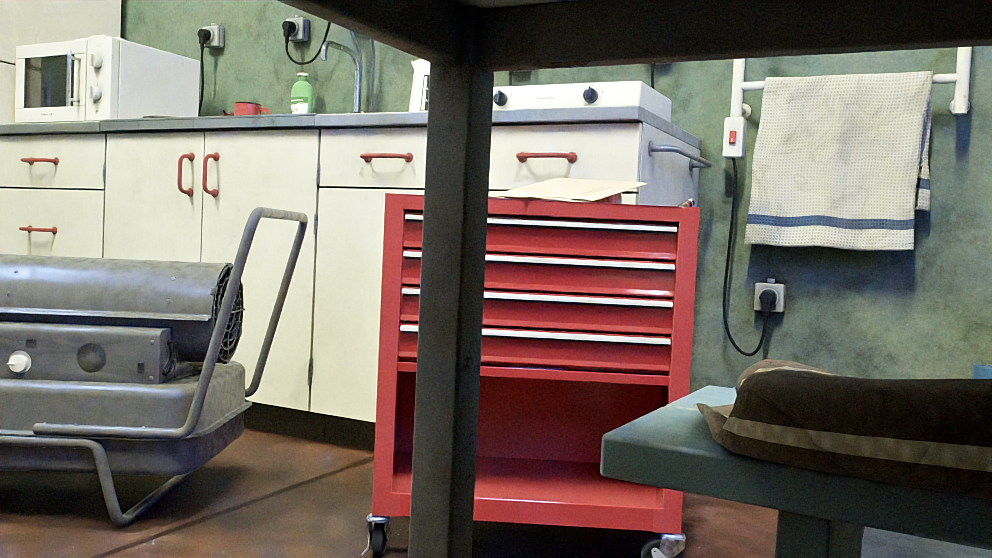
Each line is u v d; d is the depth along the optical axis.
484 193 0.598
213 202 2.335
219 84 3.039
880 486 0.487
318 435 2.271
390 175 2.071
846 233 2.016
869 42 0.467
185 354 1.654
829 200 2.017
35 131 2.633
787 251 2.173
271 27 2.926
